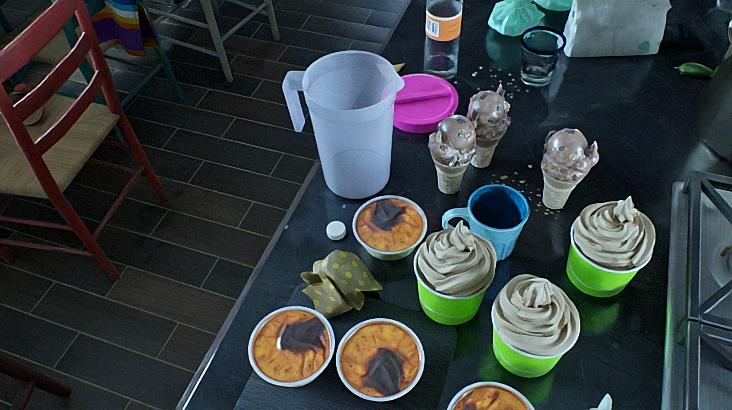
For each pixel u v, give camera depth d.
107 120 1.902
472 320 0.870
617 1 1.166
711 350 0.783
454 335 0.851
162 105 2.629
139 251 2.121
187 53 2.869
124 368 1.836
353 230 0.933
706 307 0.815
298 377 0.781
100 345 1.890
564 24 1.331
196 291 2.004
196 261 2.082
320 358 0.797
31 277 2.068
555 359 0.768
